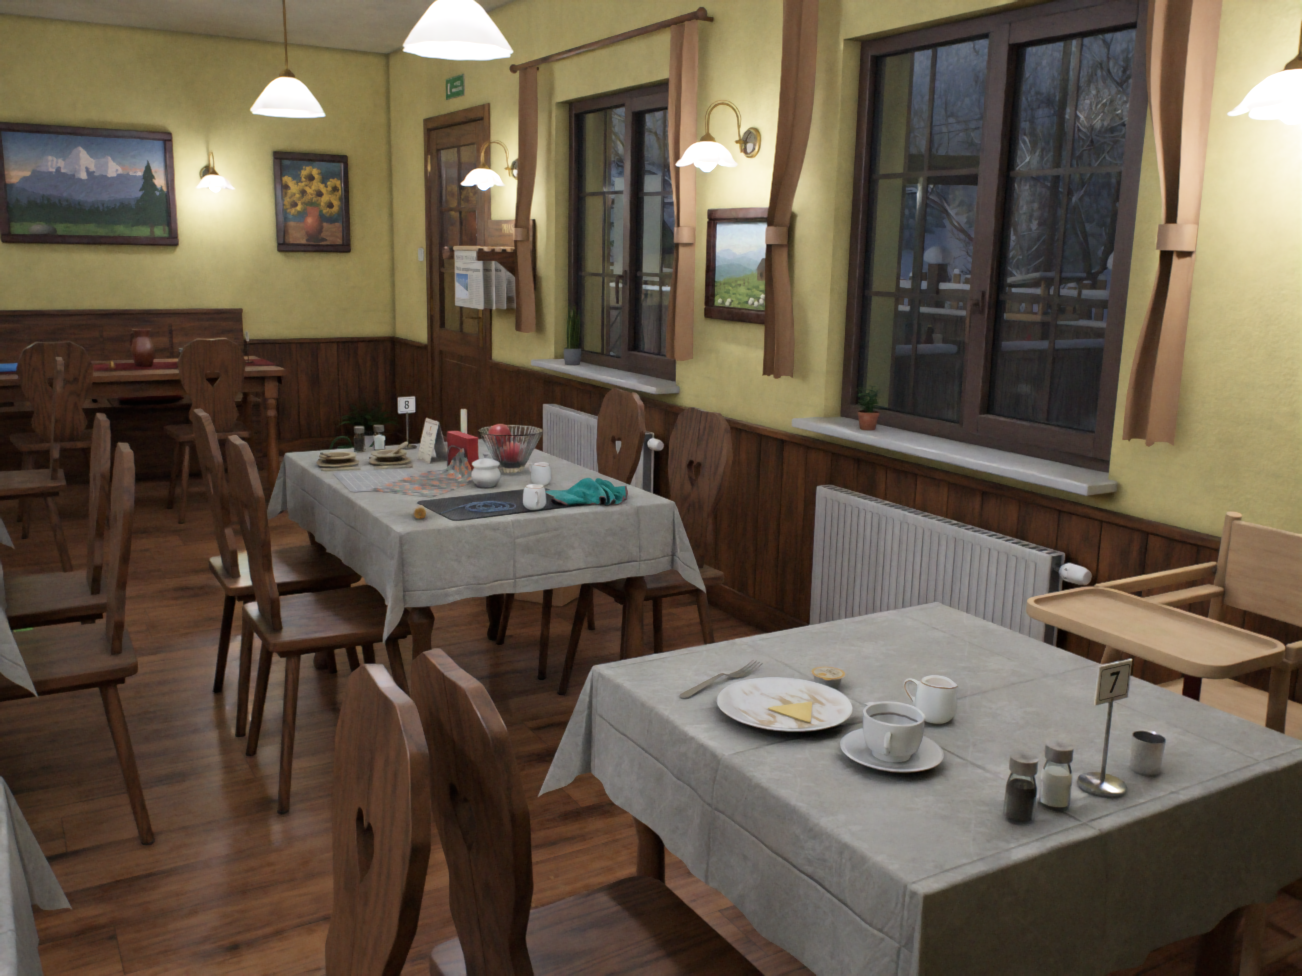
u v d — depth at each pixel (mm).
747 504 4479
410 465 3661
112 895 2582
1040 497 3211
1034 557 3119
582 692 1986
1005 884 1357
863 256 3948
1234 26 2641
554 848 2824
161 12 6458
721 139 4449
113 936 2432
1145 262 2893
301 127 7533
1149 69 2745
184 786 3101
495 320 6531
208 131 7254
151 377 6015
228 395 5947
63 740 3367
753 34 4215
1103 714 1808
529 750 3367
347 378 7982
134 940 2419
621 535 3170
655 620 3891
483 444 4110
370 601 3239
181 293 7353
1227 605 2761
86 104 6887
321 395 7912
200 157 7259
